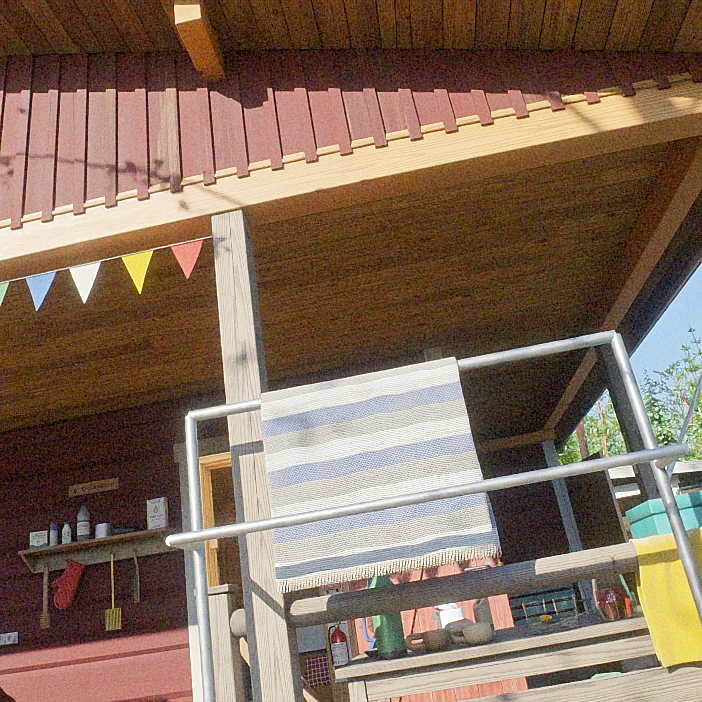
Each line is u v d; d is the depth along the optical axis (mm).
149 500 4204
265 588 1881
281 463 1830
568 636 1868
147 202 2449
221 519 7092
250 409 1931
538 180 2770
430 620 3599
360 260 3172
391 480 1769
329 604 1863
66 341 3486
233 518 7078
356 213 2797
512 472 6825
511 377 5268
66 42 2746
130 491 4352
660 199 2894
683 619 1714
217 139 2517
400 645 2003
